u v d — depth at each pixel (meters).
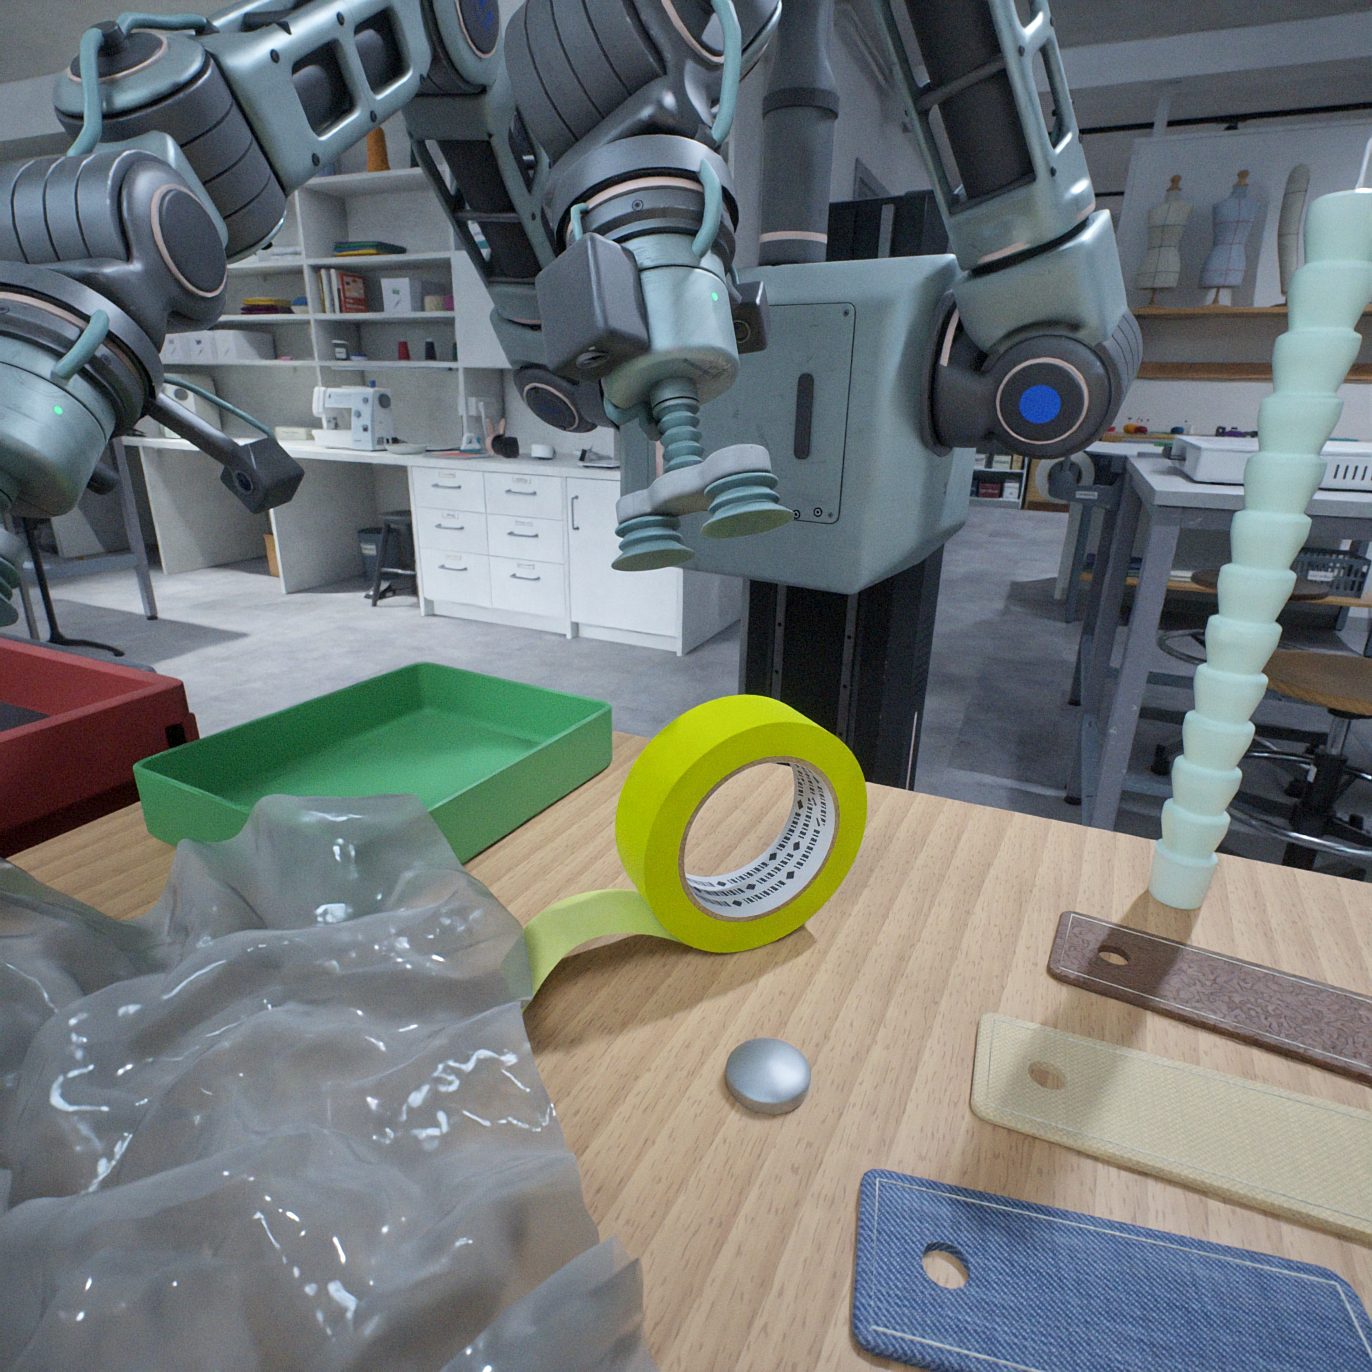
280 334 4.651
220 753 0.382
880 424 0.658
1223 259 3.665
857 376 0.656
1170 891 0.324
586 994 0.272
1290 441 0.266
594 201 0.284
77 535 5.006
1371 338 3.693
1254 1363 0.169
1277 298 3.784
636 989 0.275
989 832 0.379
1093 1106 0.229
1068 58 3.784
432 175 0.646
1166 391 4.063
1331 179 3.589
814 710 0.986
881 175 4.371
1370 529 1.196
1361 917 0.322
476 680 0.469
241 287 4.664
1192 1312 0.178
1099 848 0.368
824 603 0.940
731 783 0.421
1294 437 0.265
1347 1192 0.206
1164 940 0.301
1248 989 0.277
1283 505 0.272
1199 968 0.286
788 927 0.300
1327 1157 0.215
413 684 0.483
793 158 0.690
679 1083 0.238
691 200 0.281
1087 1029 0.262
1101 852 0.364
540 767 0.377
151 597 3.731
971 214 0.561
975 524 7.155
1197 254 3.854
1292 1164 0.213
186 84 0.363
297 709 0.415
